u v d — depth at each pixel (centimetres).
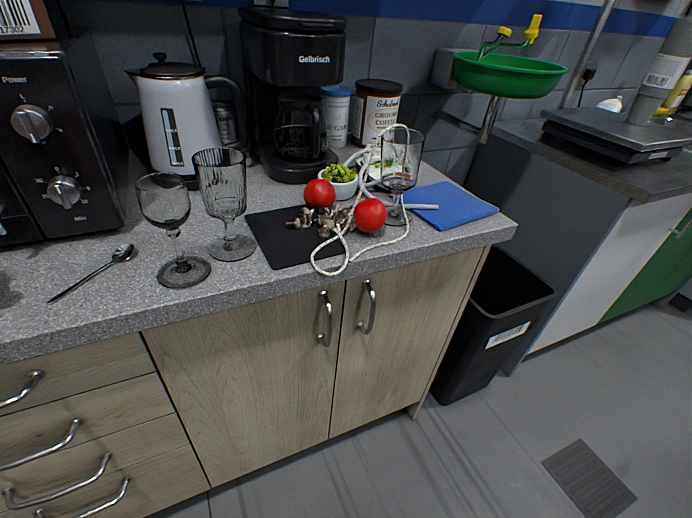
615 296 142.1
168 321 48.8
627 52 140.4
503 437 127.6
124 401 60.6
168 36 77.6
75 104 45.5
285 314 64.2
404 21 96.8
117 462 70.4
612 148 102.8
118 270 51.6
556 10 114.8
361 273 59.9
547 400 141.0
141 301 47.1
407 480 114.1
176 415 69.1
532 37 88.7
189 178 71.7
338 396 93.1
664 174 100.6
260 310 60.8
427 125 121.6
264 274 53.2
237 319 59.8
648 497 114.8
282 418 87.7
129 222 61.8
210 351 61.9
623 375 153.5
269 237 60.5
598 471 120.1
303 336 70.5
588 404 140.9
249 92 79.1
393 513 106.5
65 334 43.3
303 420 93.2
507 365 147.7
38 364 48.9
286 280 53.5
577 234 108.5
